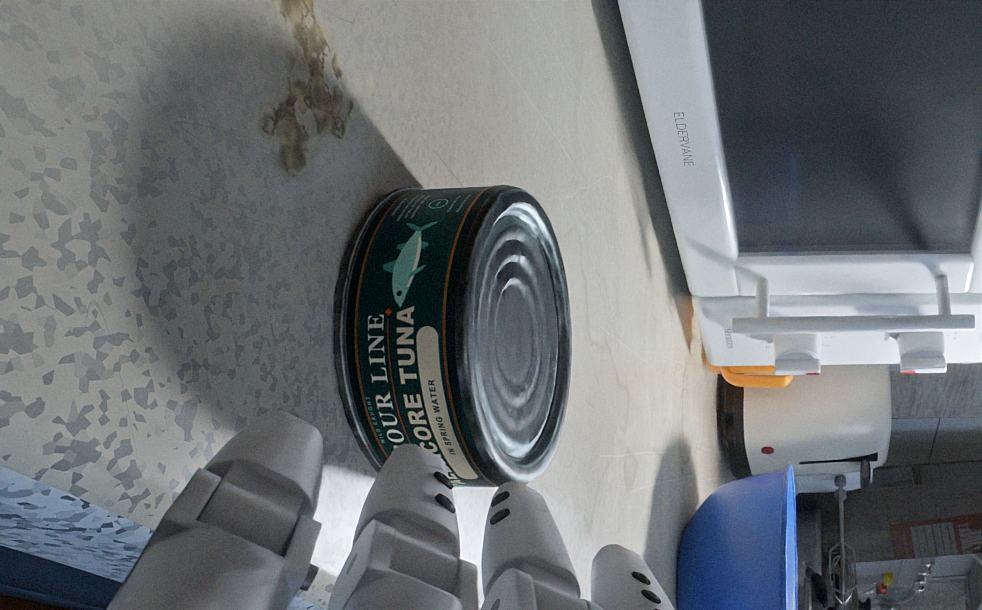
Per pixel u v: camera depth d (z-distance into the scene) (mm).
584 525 382
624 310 470
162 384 128
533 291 235
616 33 446
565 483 355
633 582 132
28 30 104
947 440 1558
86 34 112
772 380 762
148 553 66
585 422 388
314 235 173
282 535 79
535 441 233
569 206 366
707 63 424
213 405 140
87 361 113
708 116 454
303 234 168
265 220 155
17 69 102
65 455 110
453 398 183
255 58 150
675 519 616
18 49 103
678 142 469
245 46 147
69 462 110
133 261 121
